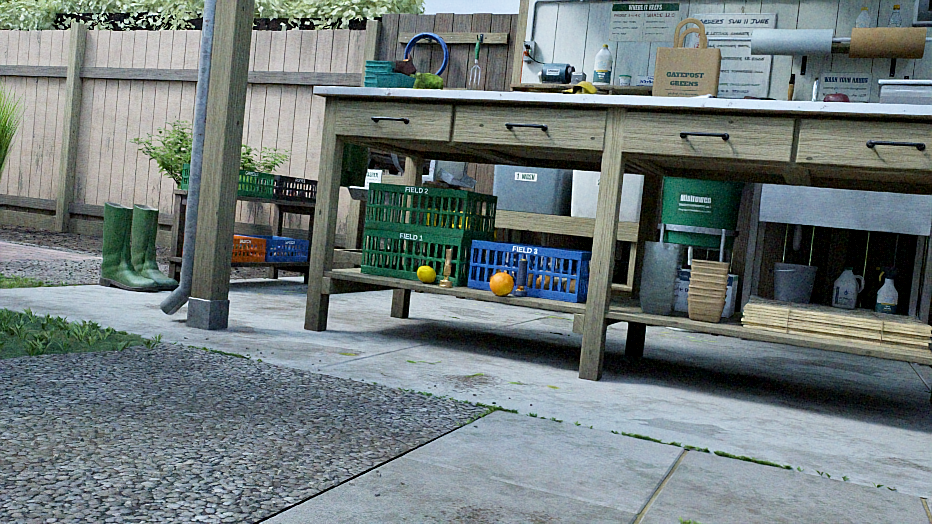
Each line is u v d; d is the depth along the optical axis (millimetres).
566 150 2555
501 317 3933
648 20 4798
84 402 1685
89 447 1405
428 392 2107
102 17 7532
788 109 2247
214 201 2704
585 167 3203
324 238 2905
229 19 2680
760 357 3441
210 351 2362
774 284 4171
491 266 2793
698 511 1395
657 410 2172
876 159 2182
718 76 2762
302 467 1402
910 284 4318
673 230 4178
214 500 1221
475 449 1630
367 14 6228
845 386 2897
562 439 1775
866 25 4236
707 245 4104
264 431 1608
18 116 7186
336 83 5787
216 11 2702
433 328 3308
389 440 1634
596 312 2499
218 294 2742
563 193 4525
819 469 1743
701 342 3750
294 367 2252
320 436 1613
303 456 1475
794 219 3900
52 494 1180
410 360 2538
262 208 6099
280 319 3126
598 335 2497
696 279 2476
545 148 2583
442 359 2613
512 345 3065
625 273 4939
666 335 3884
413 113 2754
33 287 3325
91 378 1895
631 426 1960
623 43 4861
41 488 1191
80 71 6821
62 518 1101
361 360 2455
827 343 2242
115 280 3559
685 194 4126
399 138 2778
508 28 5254
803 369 3216
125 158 6665
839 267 4394
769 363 3288
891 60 4278
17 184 7190
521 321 3853
